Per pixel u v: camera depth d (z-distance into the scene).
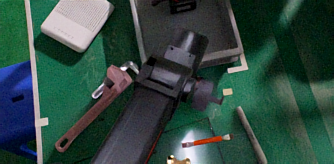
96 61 0.797
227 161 0.718
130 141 0.339
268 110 0.750
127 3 0.843
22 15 1.738
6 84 1.145
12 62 1.661
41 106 0.767
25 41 1.694
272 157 0.719
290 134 0.732
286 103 0.754
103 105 0.745
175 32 0.480
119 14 0.834
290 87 0.765
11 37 1.702
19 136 1.097
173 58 0.460
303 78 0.770
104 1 0.812
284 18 0.818
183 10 0.816
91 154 0.731
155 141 0.358
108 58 0.799
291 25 0.813
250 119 0.744
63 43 0.792
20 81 1.148
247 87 0.767
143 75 0.391
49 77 0.788
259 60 0.787
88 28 0.791
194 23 0.812
